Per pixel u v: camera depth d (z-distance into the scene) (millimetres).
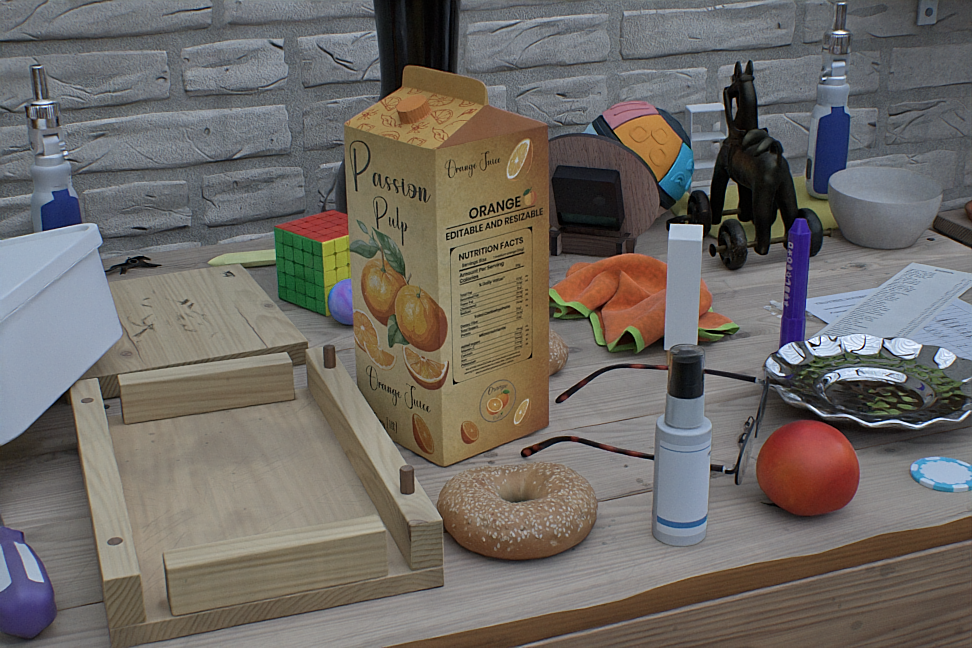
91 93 1267
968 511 806
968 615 832
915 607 813
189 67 1291
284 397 920
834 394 936
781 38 1506
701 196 1247
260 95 1326
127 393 884
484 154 809
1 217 1278
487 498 764
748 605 765
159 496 802
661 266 1104
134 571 674
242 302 1079
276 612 705
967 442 883
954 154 1646
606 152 1171
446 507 772
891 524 790
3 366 799
